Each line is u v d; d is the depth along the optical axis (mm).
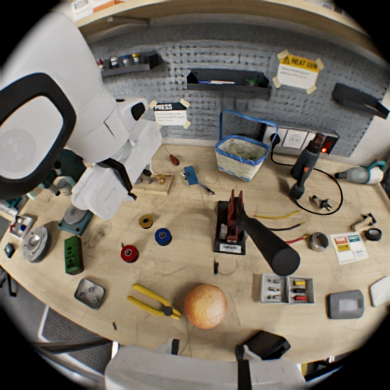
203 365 115
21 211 528
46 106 90
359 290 295
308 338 258
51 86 89
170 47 439
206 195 564
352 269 350
